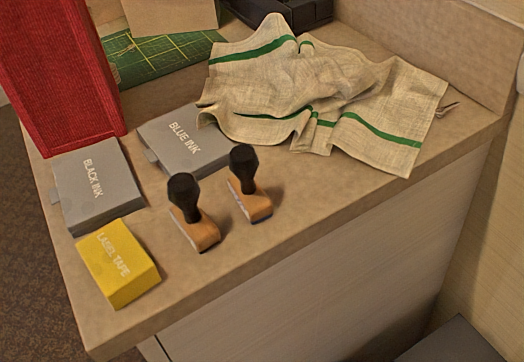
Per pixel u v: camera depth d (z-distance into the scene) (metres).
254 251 0.396
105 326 0.359
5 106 2.291
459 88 0.525
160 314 0.368
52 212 0.455
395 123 0.496
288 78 0.579
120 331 0.355
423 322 0.856
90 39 0.469
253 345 0.522
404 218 0.535
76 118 0.499
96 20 0.748
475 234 0.642
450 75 0.528
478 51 0.476
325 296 0.547
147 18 0.682
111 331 0.355
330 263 0.503
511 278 0.609
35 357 1.290
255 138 0.503
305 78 0.503
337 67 0.496
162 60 0.645
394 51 0.597
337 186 0.441
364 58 0.591
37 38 0.424
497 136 0.529
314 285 0.514
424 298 0.766
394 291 0.666
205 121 0.505
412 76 0.546
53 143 0.508
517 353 0.660
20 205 1.755
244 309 0.461
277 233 0.407
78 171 0.470
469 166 0.546
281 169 0.466
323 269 0.502
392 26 0.580
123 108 0.574
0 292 1.467
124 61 0.654
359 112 0.499
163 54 0.657
